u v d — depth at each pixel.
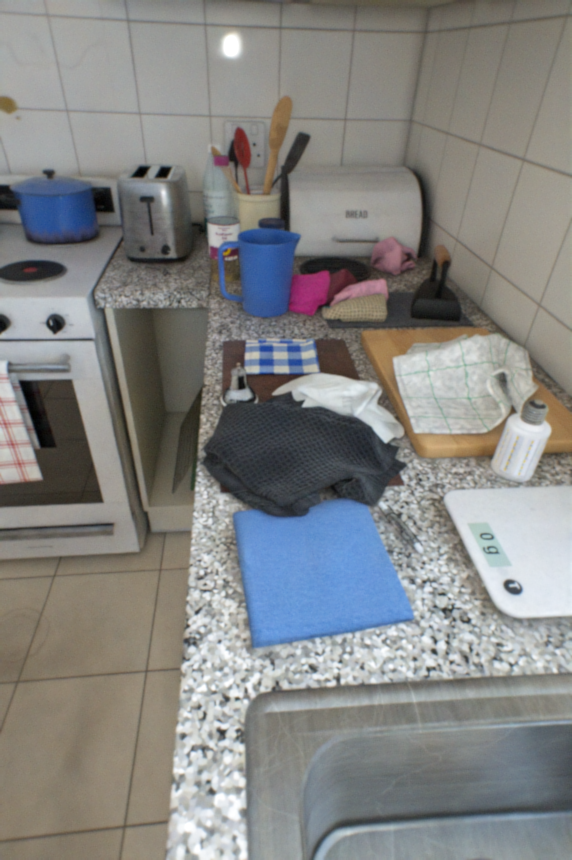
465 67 1.159
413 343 0.914
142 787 1.143
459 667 0.447
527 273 0.929
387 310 1.079
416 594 0.506
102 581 1.575
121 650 1.396
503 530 0.556
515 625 0.482
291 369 0.855
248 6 1.324
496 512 0.578
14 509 1.438
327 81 1.432
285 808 0.359
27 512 1.449
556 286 0.848
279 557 0.522
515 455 0.629
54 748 1.202
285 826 0.351
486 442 0.678
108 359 1.264
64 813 1.104
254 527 0.554
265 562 0.514
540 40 0.886
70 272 1.213
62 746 1.205
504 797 0.481
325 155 1.541
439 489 0.632
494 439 0.684
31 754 1.191
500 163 1.016
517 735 0.419
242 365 0.872
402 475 0.652
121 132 1.463
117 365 1.294
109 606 1.505
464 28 1.163
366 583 0.503
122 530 1.542
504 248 1.005
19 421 1.181
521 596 0.488
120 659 1.375
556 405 0.757
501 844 0.479
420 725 0.406
